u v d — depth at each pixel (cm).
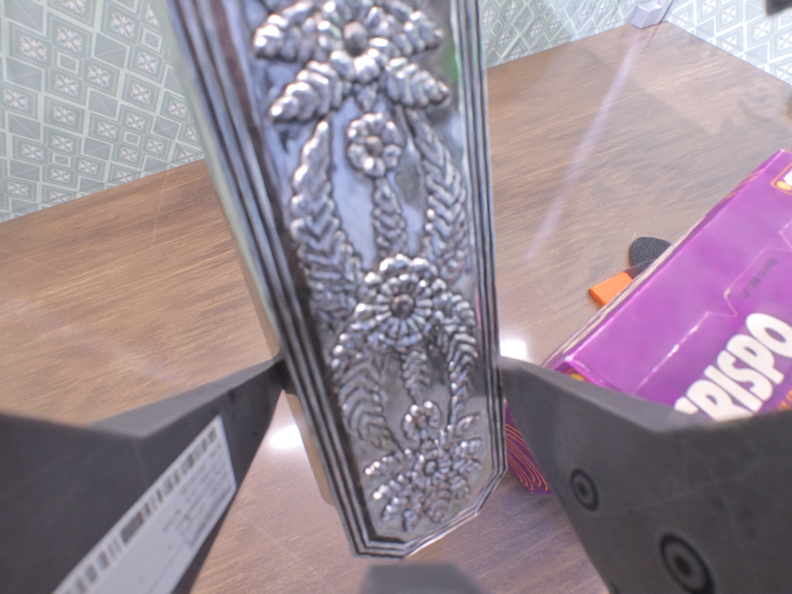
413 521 10.4
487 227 8.6
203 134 7.4
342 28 6.0
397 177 7.2
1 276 44.2
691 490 5.0
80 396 34.9
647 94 51.1
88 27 36.6
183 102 45.7
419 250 7.9
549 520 26.4
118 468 5.0
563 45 59.8
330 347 7.8
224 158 5.9
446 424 10.0
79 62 38.6
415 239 7.8
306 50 5.8
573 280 36.6
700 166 43.1
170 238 44.9
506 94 54.2
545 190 43.4
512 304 35.9
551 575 24.8
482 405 10.3
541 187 43.7
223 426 7.6
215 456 7.3
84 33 36.9
